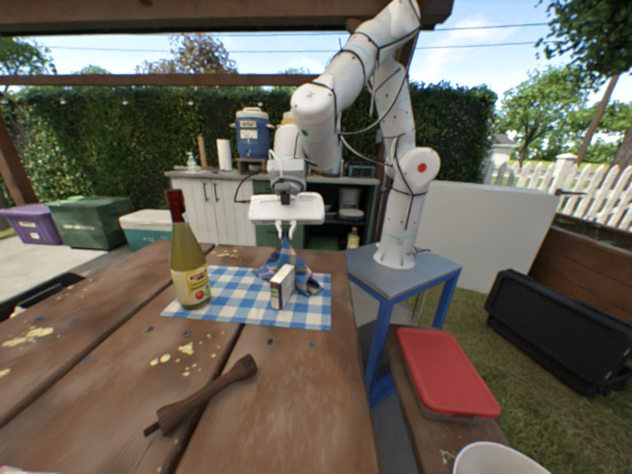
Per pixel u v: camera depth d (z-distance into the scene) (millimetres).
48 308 477
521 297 1271
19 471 236
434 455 504
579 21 3505
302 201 580
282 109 2433
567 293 1591
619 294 1308
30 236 2473
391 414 988
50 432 271
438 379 603
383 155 2088
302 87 500
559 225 1993
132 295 528
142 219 2233
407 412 588
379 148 2140
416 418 575
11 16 1928
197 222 2047
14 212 2316
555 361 1162
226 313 479
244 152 1847
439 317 958
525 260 1655
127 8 1835
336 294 556
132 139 2683
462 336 1414
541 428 937
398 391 651
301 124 513
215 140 2628
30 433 269
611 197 2400
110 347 390
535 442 882
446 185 1769
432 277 776
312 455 260
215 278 607
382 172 2146
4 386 321
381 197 2209
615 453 867
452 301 1780
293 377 349
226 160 2181
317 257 746
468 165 2479
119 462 248
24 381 329
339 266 692
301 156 610
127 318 465
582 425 958
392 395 1066
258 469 247
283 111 2447
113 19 1872
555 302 1123
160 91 2441
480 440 533
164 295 532
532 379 1168
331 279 621
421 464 490
